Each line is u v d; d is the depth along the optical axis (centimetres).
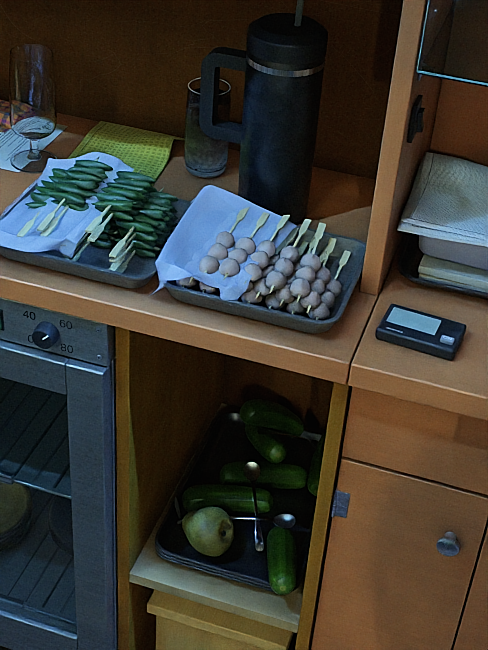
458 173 148.7
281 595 170.1
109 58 172.5
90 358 146.2
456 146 162.2
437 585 152.8
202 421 194.7
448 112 159.7
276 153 149.1
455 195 147.0
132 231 144.7
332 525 152.8
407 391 131.9
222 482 182.7
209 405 196.9
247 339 135.4
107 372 147.1
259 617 167.7
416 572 152.7
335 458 144.6
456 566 149.6
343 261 147.3
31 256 143.1
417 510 146.2
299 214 156.9
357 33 157.4
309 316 137.2
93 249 148.8
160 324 138.5
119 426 154.2
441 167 149.5
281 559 166.3
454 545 144.2
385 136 131.1
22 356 148.4
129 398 150.7
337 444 143.1
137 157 169.8
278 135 147.5
